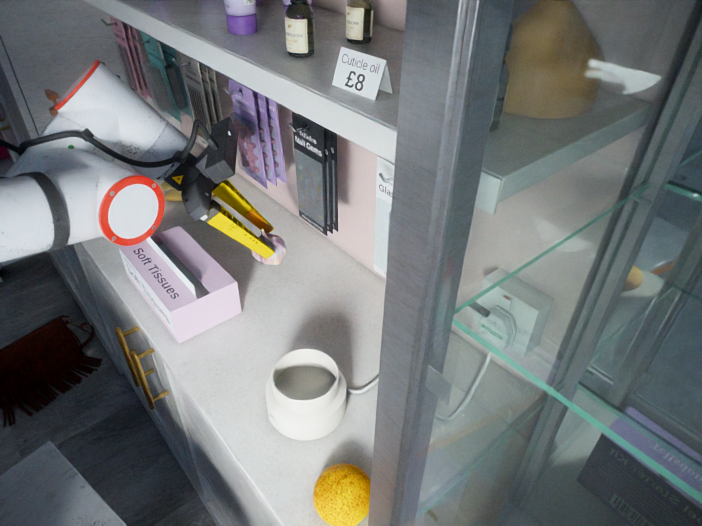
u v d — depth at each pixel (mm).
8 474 818
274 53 607
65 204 501
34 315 2027
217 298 840
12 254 478
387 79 493
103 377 1786
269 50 616
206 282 848
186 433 1105
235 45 632
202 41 650
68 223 506
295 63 578
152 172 670
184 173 693
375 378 780
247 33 670
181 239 944
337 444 692
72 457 1548
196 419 968
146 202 566
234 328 862
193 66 942
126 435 1607
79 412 1673
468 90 219
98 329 1803
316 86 519
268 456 677
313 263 1003
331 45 635
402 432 375
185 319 818
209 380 776
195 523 1396
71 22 1205
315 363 756
